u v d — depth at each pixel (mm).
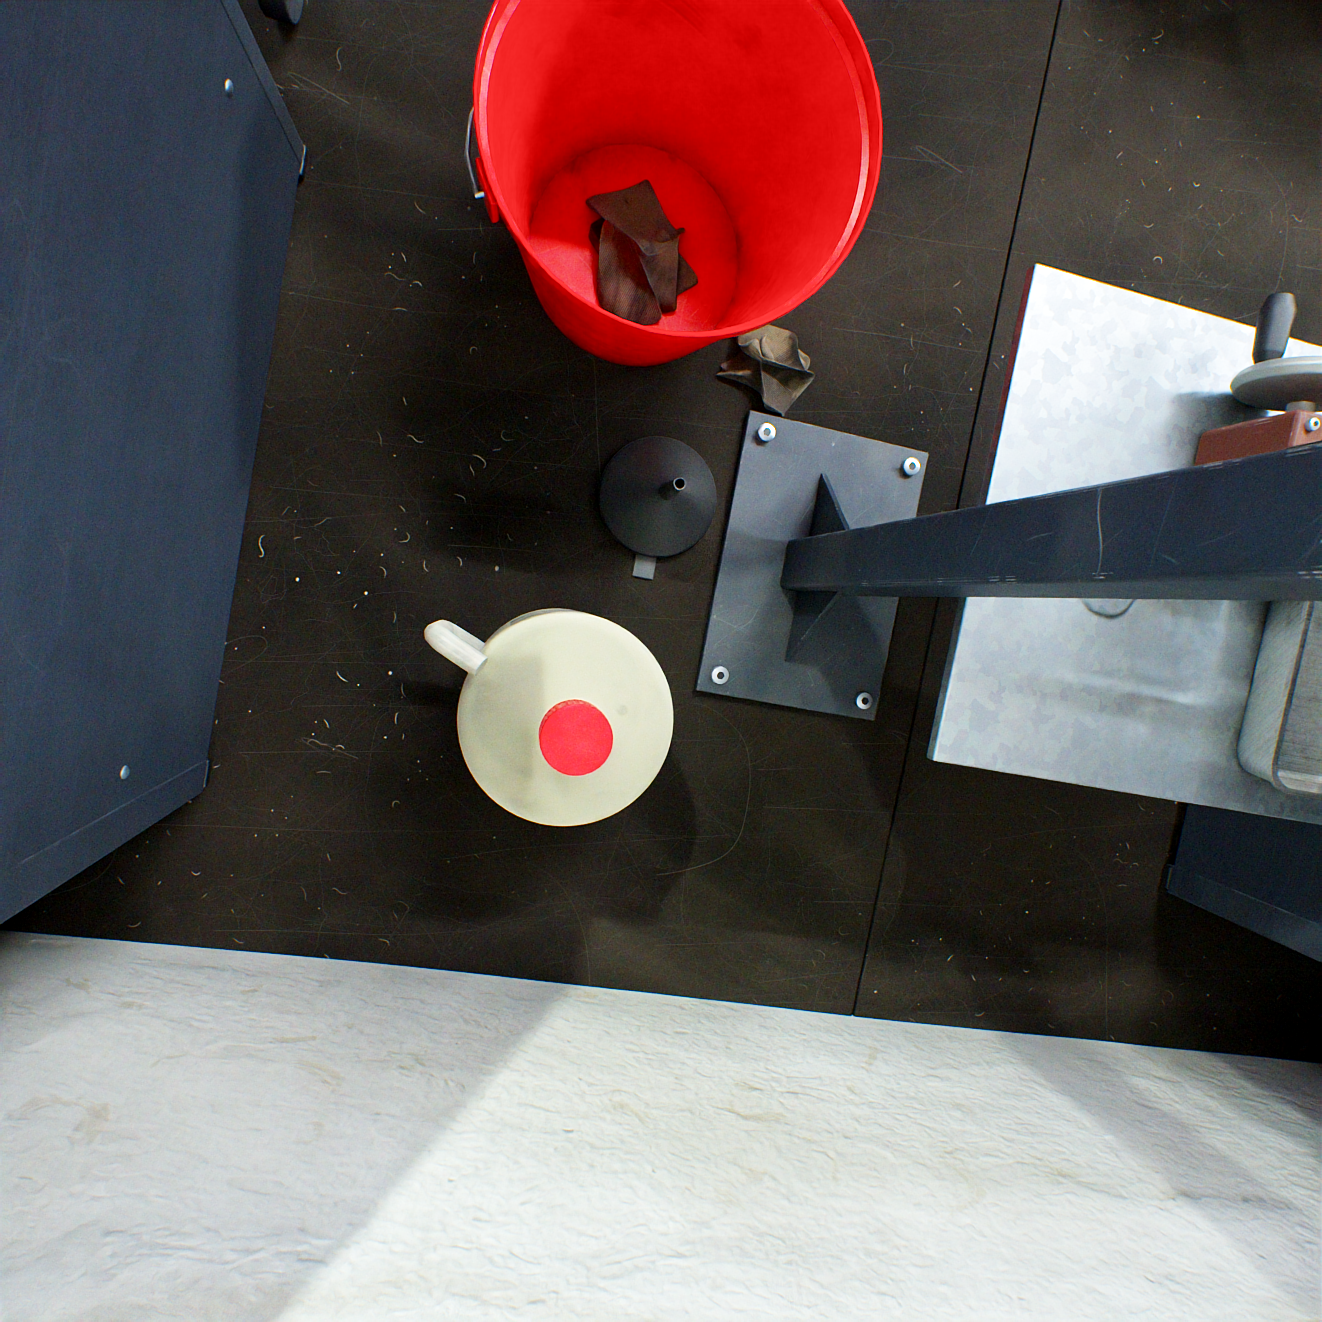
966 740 630
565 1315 474
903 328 904
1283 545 314
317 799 842
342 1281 474
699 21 684
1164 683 654
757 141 761
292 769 836
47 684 493
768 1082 781
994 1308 540
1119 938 1017
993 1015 997
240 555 810
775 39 671
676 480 774
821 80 664
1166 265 950
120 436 528
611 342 728
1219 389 640
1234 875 924
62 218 428
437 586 844
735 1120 706
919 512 925
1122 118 925
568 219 829
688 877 917
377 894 861
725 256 858
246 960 826
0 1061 620
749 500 879
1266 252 970
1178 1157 769
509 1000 842
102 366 492
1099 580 411
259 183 684
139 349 533
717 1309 497
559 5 633
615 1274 515
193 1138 576
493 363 835
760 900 933
